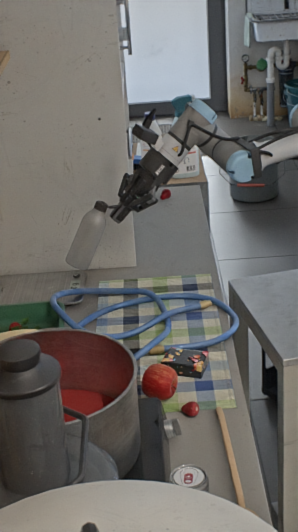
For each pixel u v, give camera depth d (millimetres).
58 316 2008
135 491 864
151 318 2025
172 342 1923
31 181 2175
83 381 1602
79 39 2031
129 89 6625
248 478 1506
